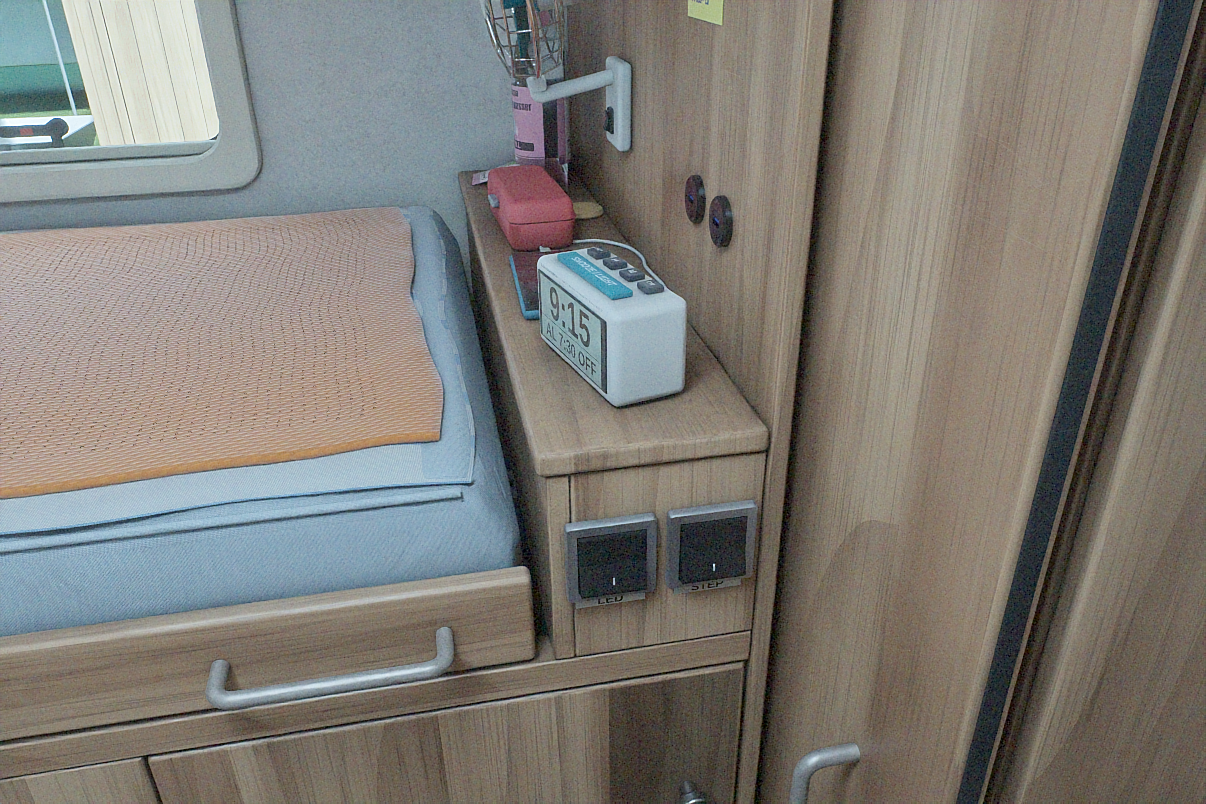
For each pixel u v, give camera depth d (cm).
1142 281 35.0
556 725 65.3
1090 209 31.3
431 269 94.1
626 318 55.7
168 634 55.1
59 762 57.9
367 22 108.5
